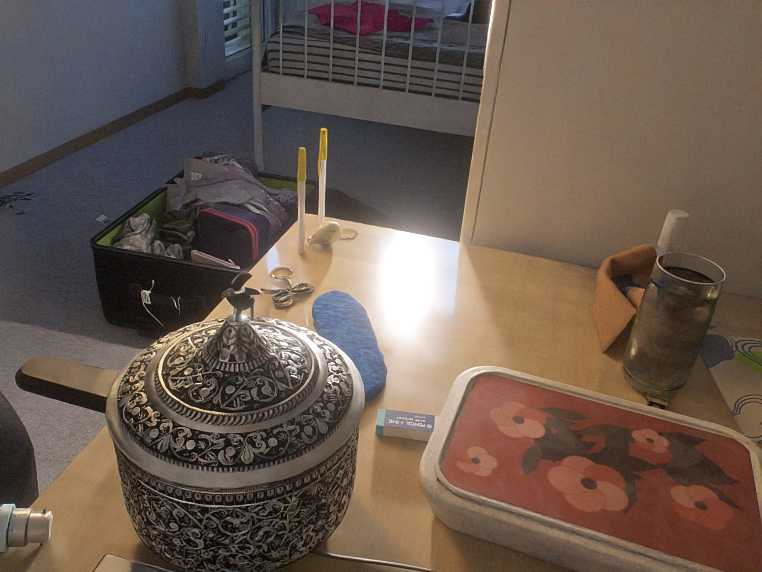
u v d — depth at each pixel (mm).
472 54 2687
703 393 706
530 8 813
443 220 2779
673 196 874
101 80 3220
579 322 806
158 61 3640
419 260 910
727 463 558
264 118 3755
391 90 2772
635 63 811
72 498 534
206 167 2217
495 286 865
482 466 535
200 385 443
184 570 464
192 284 1842
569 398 615
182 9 3755
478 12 3061
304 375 466
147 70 3560
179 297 1846
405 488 567
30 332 1939
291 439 429
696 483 536
